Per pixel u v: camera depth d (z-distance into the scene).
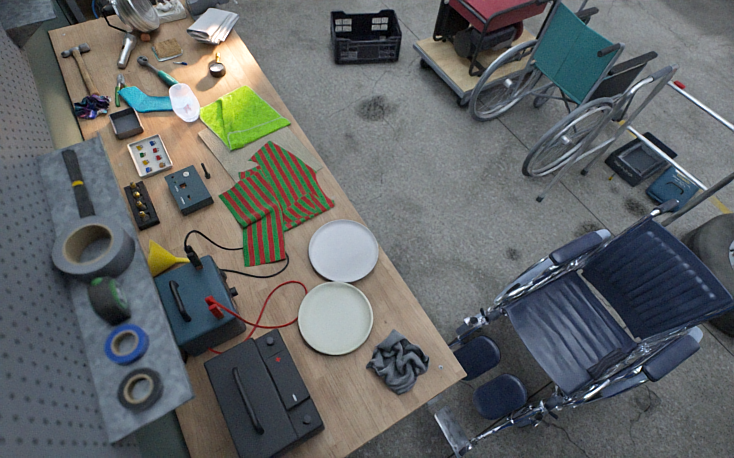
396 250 2.233
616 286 1.603
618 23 3.469
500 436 1.794
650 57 2.051
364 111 2.760
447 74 2.692
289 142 1.431
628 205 2.485
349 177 2.468
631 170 2.512
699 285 1.342
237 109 1.499
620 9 3.580
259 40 3.075
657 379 1.267
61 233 0.695
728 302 1.273
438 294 2.117
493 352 1.584
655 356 1.315
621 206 2.478
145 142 1.395
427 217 2.355
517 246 2.291
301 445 0.963
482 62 2.774
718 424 1.872
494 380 1.586
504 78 2.727
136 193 1.227
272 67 2.930
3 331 0.474
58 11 2.241
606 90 2.142
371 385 1.041
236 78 1.586
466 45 2.592
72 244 0.703
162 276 1.010
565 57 2.103
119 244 0.691
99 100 1.457
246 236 1.225
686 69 3.201
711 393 1.942
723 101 3.032
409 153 2.593
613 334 1.579
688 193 2.464
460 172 2.539
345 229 1.258
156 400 0.609
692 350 1.330
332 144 2.594
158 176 1.330
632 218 2.437
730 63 3.275
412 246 2.252
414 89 2.900
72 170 0.794
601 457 1.775
